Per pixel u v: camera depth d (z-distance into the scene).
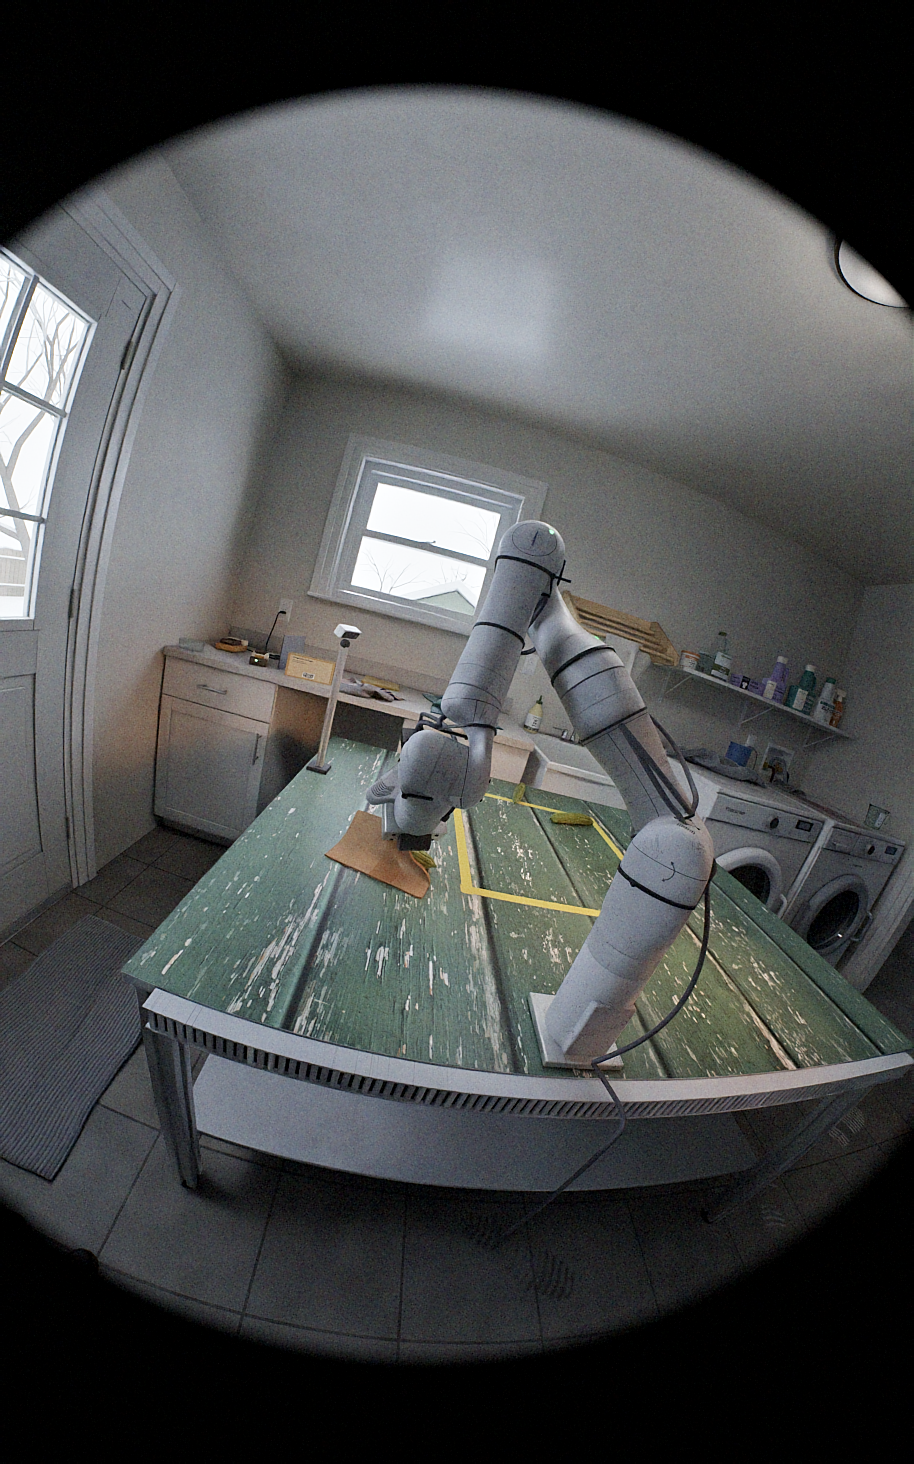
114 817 1.453
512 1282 0.513
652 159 0.448
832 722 1.976
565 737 2.111
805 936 1.463
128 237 0.617
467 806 0.438
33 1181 0.440
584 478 1.883
